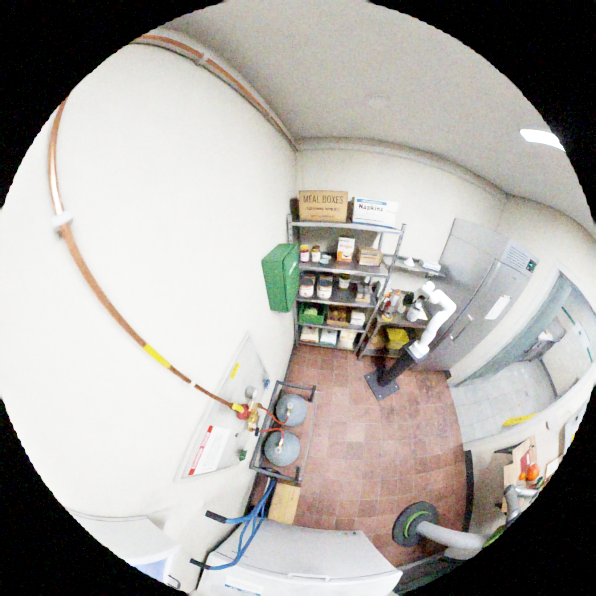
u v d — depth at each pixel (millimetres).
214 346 438
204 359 390
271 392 1144
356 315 1632
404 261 1289
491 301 639
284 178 842
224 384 465
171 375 268
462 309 854
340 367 1808
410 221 1087
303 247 1217
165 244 233
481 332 844
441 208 887
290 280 832
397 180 894
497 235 440
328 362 1882
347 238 1179
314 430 1228
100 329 119
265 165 560
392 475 725
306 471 899
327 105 394
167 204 209
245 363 625
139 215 160
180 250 276
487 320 747
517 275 408
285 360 1584
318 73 172
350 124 566
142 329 202
